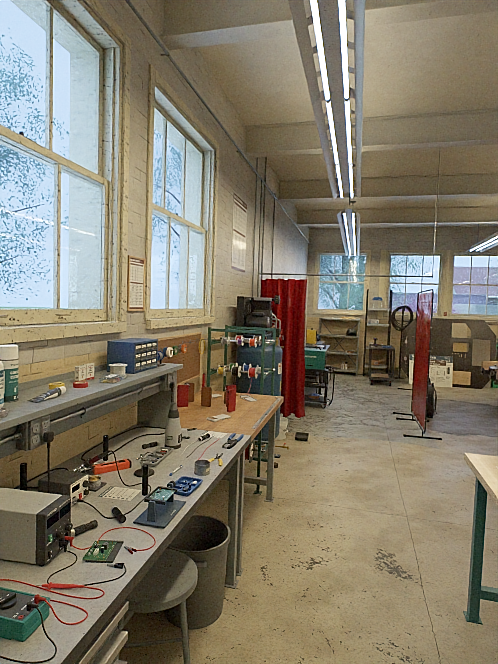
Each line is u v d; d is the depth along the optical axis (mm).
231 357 4763
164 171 3199
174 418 2283
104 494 1727
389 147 4557
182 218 3416
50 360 1939
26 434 1439
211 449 2301
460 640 2202
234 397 3133
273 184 6525
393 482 4176
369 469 4491
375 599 2489
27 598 1054
